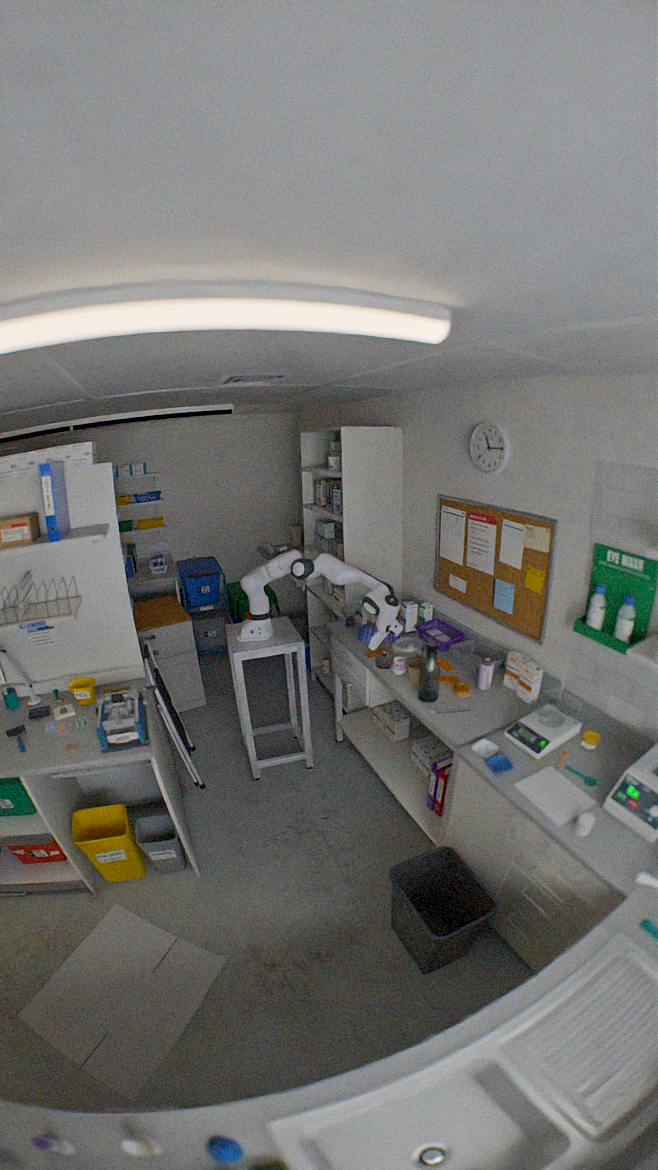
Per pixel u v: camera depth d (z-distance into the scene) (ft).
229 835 6.864
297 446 14.664
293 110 0.662
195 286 1.956
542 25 0.245
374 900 5.535
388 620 6.741
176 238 1.383
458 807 5.175
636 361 3.330
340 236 1.536
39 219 0.911
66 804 5.588
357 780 8.373
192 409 9.120
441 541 8.057
